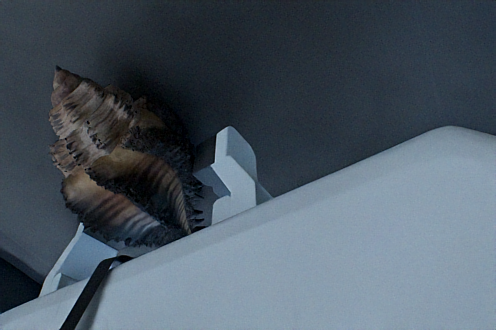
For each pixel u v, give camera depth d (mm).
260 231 58
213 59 111
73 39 107
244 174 84
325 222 51
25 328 88
